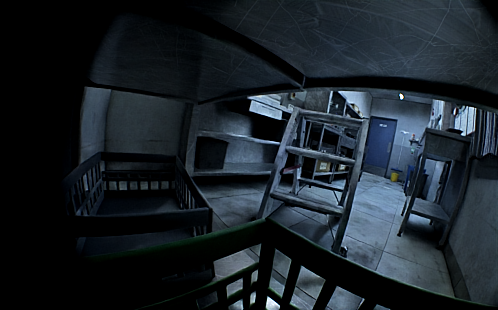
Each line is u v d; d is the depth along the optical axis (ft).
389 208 5.928
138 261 0.227
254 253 2.259
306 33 0.420
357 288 0.397
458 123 3.771
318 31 0.399
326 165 7.834
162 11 0.248
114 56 0.425
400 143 15.938
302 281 1.865
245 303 0.612
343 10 0.285
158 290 0.563
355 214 4.770
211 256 0.419
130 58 0.509
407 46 0.341
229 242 0.473
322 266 0.471
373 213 5.094
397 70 0.495
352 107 11.319
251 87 1.147
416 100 14.203
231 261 1.173
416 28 0.257
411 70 0.456
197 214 0.750
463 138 2.614
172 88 1.305
